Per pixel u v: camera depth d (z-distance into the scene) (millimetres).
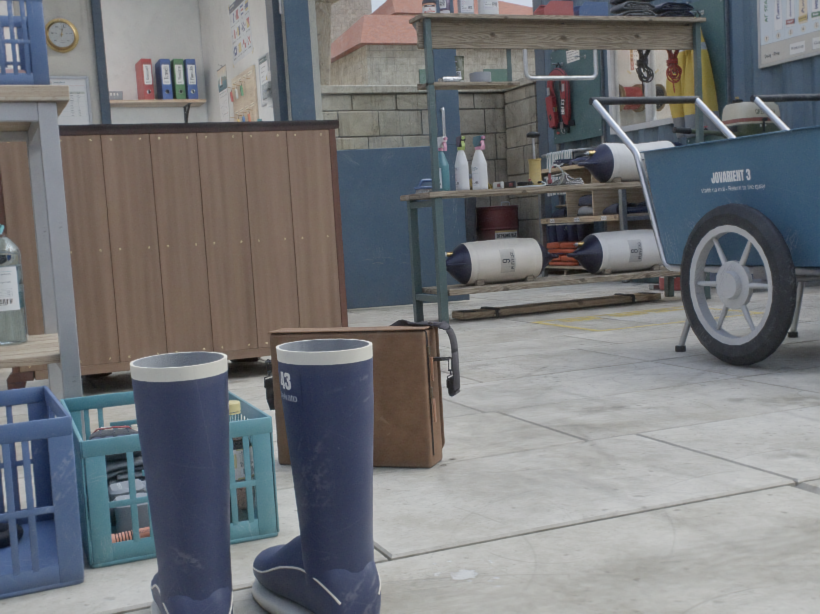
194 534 1152
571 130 8678
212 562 1167
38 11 2332
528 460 2123
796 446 2112
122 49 8362
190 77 8286
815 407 2493
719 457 2061
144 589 1489
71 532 1521
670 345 3755
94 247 3346
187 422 1131
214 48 8186
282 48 6067
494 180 9822
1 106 2275
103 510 1596
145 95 8161
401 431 2110
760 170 3132
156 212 3409
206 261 3478
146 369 1133
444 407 2783
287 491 1991
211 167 3464
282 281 3573
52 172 2317
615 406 2655
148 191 3396
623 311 5122
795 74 6377
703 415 2477
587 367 3349
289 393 1220
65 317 2344
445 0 4881
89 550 1593
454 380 2103
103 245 3356
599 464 2054
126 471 1911
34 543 1501
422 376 2086
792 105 6406
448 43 4886
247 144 3503
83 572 1531
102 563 1600
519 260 5134
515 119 9629
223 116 8084
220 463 1167
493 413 2657
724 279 3181
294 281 3588
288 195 3563
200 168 3451
